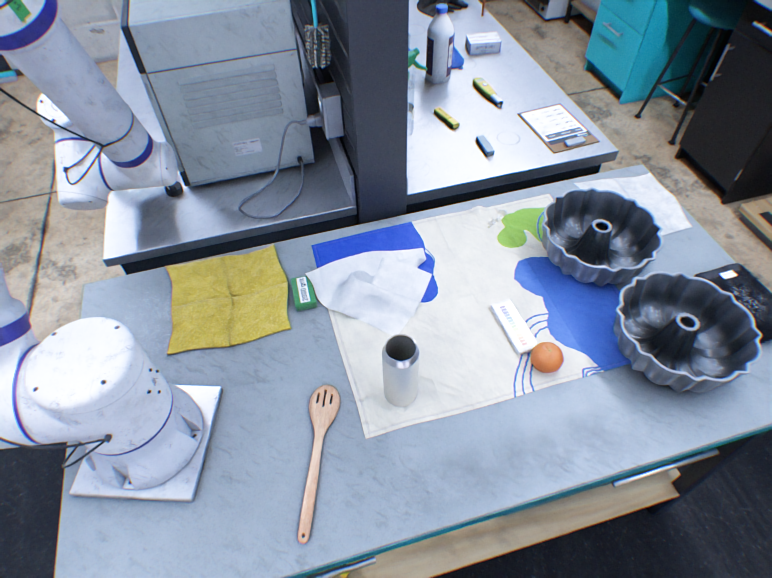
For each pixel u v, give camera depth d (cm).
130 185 116.7
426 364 108.2
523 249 127.6
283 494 92.6
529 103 163.6
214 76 120.4
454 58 176.5
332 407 101.3
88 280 242.3
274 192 140.5
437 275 123.1
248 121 131.3
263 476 94.7
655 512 168.0
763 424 98.1
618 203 125.7
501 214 134.8
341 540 87.5
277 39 118.1
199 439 97.1
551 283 120.7
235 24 113.3
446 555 145.5
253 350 111.6
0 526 174.3
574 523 149.7
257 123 132.4
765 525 167.9
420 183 141.1
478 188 144.0
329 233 133.0
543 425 99.2
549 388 104.1
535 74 174.3
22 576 164.6
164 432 88.7
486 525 150.1
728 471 179.1
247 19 113.2
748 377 104.3
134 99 171.6
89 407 73.4
